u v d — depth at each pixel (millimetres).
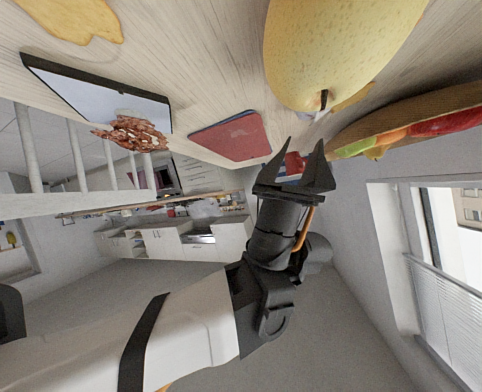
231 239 1369
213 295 109
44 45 71
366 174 534
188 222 1800
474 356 375
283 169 1422
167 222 2028
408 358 566
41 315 1335
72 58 79
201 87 114
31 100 102
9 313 90
